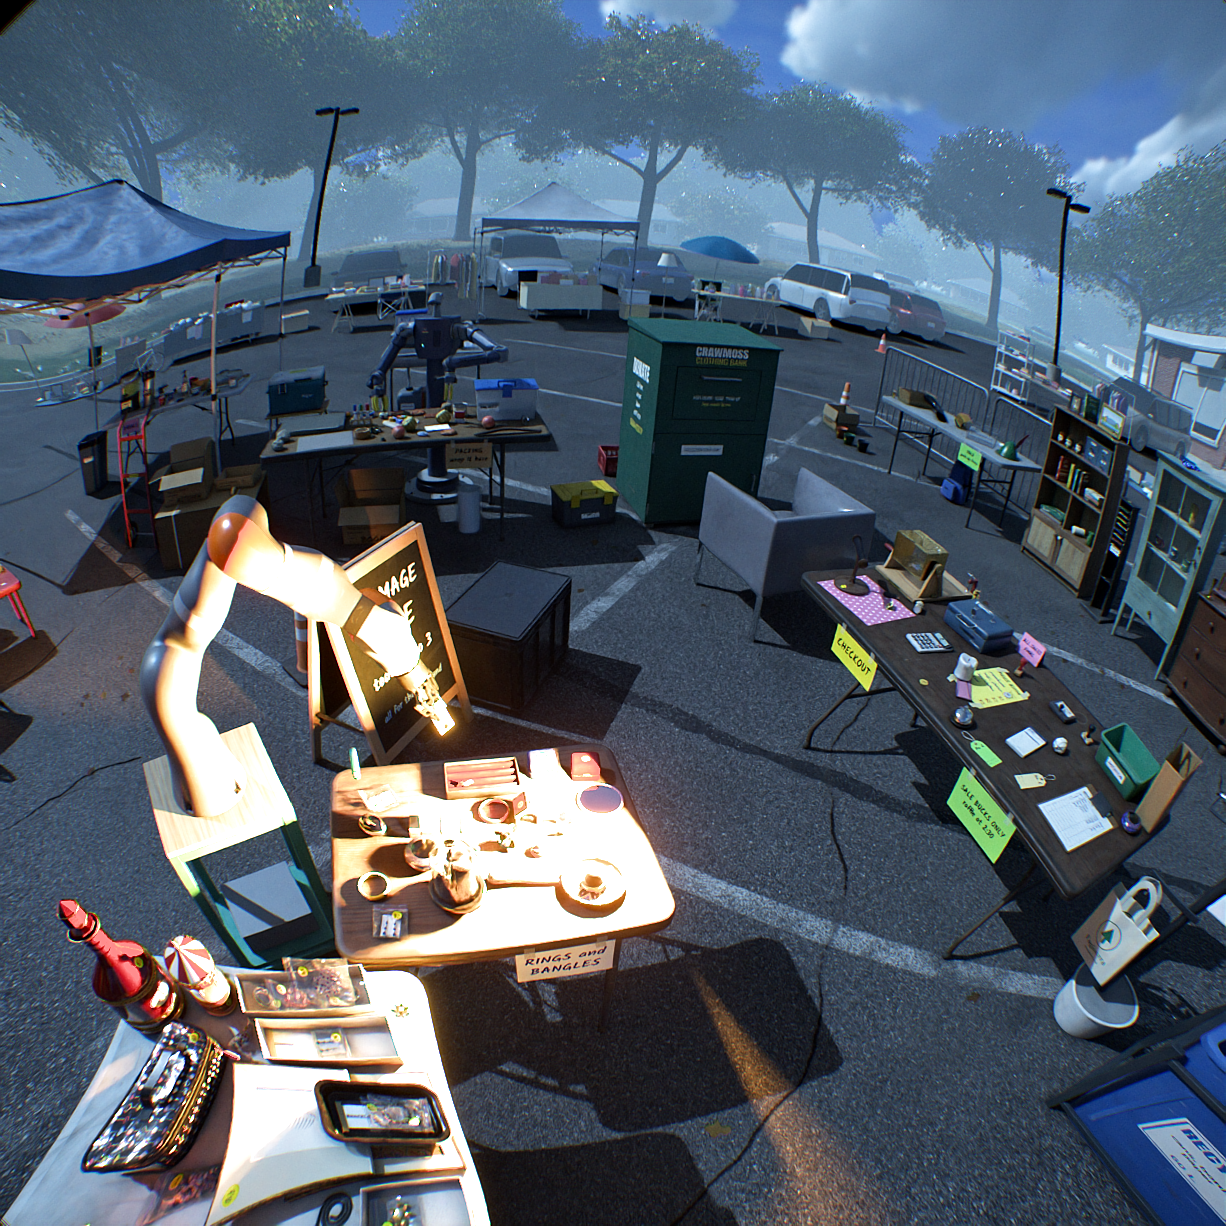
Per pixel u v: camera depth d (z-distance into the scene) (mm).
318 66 18362
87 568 3878
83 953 1569
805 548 3508
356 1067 1003
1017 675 2322
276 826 1523
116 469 5701
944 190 28752
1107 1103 1293
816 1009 1925
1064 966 1908
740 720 3187
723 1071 1726
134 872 1952
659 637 3721
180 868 1345
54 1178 748
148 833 2154
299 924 1805
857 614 2614
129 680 2936
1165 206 19607
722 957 2114
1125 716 3344
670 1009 1931
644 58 19834
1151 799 1581
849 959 2100
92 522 4562
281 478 5322
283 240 5711
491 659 2966
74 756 2356
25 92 15094
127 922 1732
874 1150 1378
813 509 3883
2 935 1580
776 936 2192
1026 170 24061
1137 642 4156
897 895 2342
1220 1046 1253
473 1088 1602
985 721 2090
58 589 3591
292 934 1801
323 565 1356
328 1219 719
